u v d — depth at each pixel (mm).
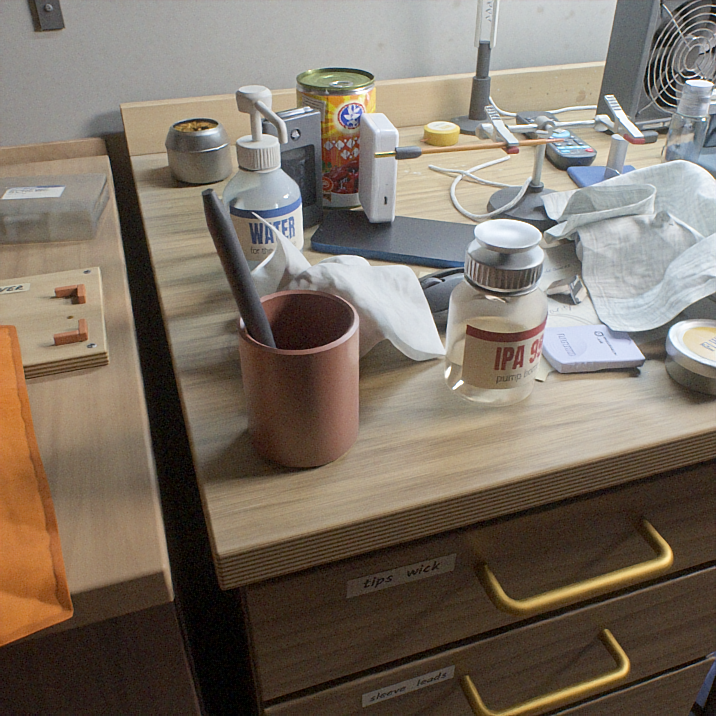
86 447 408
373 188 611
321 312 401
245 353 364
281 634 424
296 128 592
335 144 646
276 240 544
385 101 865
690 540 521
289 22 807
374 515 368
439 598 457
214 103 802
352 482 385
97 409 436
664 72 828
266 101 504
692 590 567
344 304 386
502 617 496
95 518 365
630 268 563
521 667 546
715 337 460
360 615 440
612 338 484
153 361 992
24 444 406
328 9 813
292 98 827
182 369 471
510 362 415
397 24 847
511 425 424
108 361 473
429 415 432
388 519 373
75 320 498
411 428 422
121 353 486
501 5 874
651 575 450
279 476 389
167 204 694
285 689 458
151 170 769
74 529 359
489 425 424
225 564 351
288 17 804
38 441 413
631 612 554
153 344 978
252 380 369
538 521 446
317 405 368
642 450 412
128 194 855
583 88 942
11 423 414
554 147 775
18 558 342
